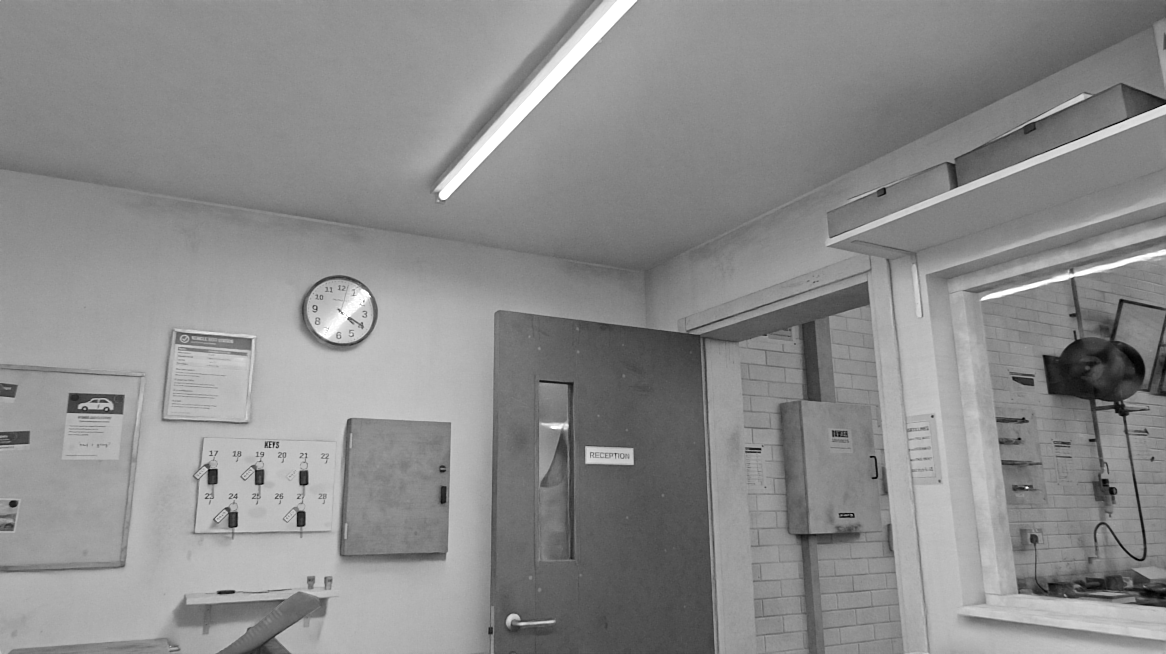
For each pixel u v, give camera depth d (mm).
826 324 3817
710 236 3026
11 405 2272
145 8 1630
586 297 3295
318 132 2172
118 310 2461
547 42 1760
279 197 2621
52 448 2298
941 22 1696
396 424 2734
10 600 2189
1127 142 1543
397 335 2873
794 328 3825
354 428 2663
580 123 2131
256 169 2404
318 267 2787
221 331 2591
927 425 2115
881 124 2147
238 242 2674
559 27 1705
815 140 2239
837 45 1778
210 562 2440
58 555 2253
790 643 3431
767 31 1724
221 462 2501
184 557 2410
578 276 3297
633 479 2768
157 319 2508
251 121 2108
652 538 2758
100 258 2467
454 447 2889
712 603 2826
